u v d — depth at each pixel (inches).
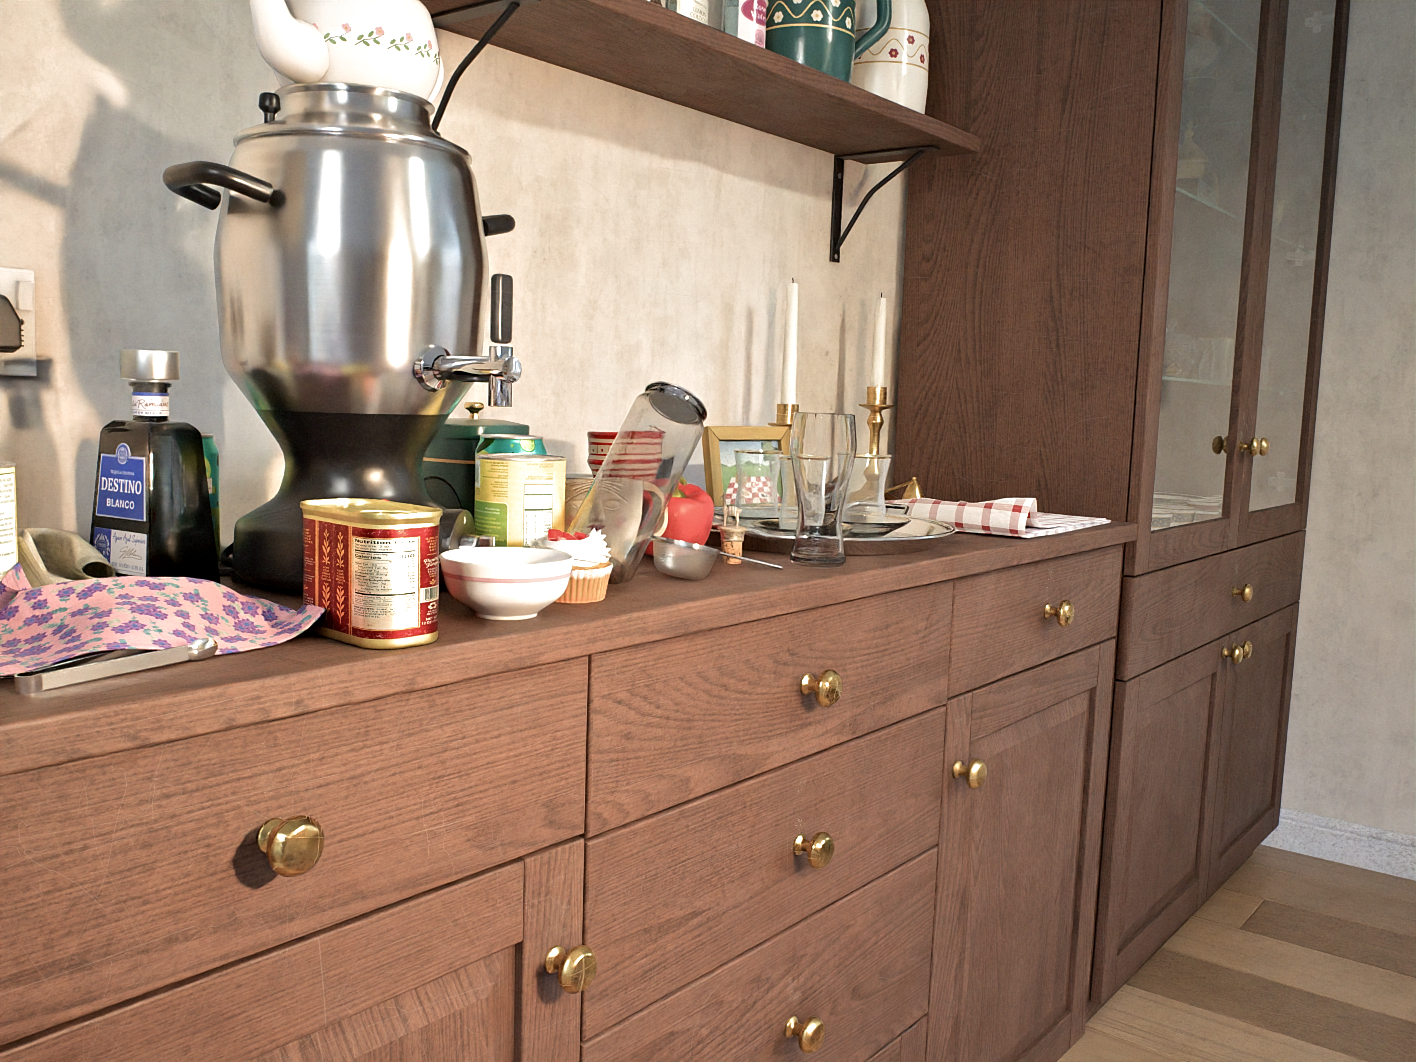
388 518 28.65
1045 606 60.17
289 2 34.75
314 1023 28.55
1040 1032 66.56
